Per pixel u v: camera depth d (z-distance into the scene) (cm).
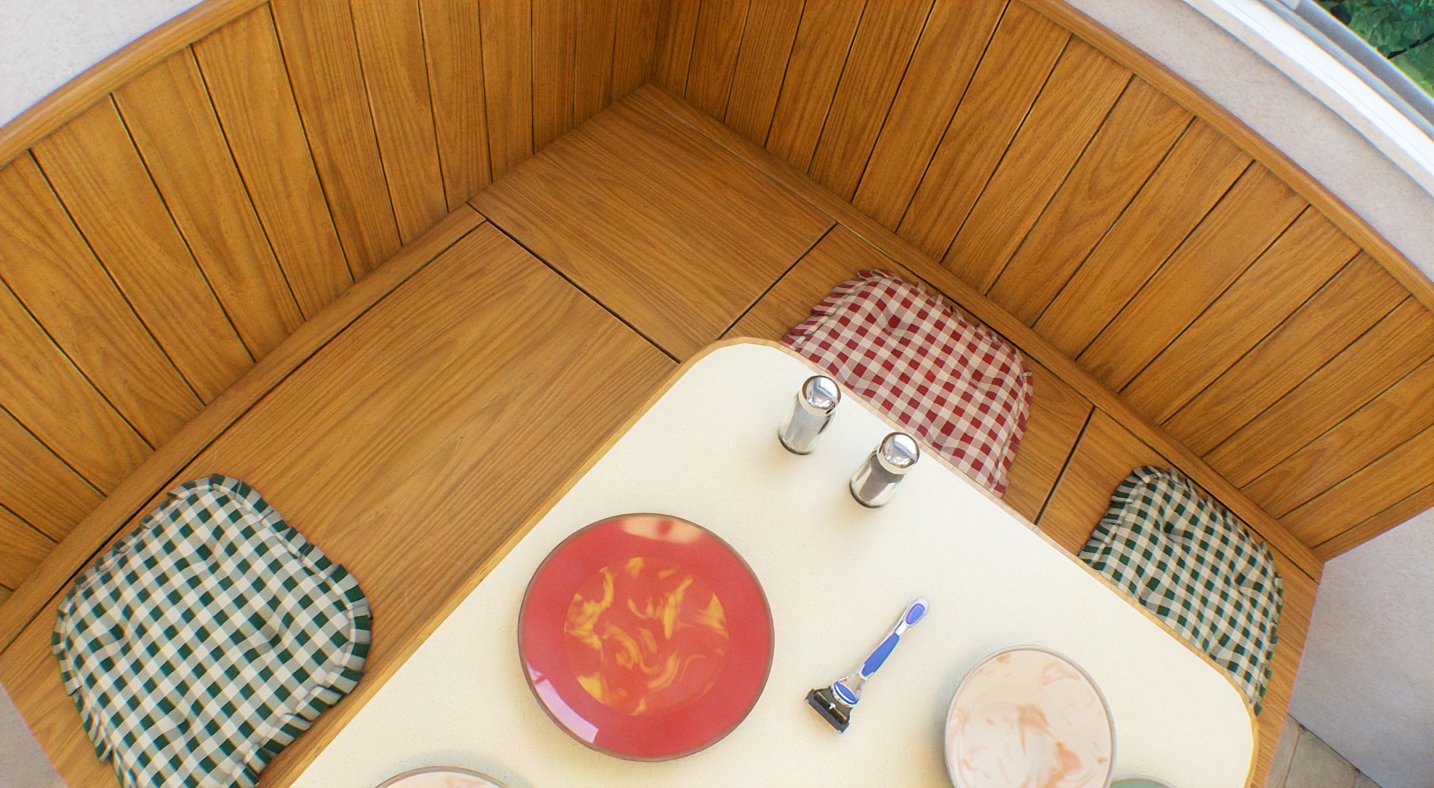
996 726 59.0
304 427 90.4
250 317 87.0
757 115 127.1
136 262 66.3
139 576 73.0
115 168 57.7
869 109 112.9
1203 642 97.7
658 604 59.3
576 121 124.4
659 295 111.6
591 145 124.4
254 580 77.6
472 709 53.0
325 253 92.8
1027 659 58.6
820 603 62.8
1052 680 59.2
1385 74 73.6
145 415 78.7
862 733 58.0
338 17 70.8
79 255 59.1
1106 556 101.8
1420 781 130.4
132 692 67.1
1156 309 105.3
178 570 75.1
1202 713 64.0
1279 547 112.5
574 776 52.2
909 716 59.4
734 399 70.9
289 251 86.7
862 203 127.1
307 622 76.3
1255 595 103.4
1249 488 114.6
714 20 117.6
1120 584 99.3
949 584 65.9
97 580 71.6
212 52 60.0
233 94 65.4
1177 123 85.1
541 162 120.4
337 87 77.3
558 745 53.1
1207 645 97.9
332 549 83.9
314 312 97.7
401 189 98.4
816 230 124.4
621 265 113.0
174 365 81.2
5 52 42.1
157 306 72.1
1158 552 103.2
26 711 63.8
